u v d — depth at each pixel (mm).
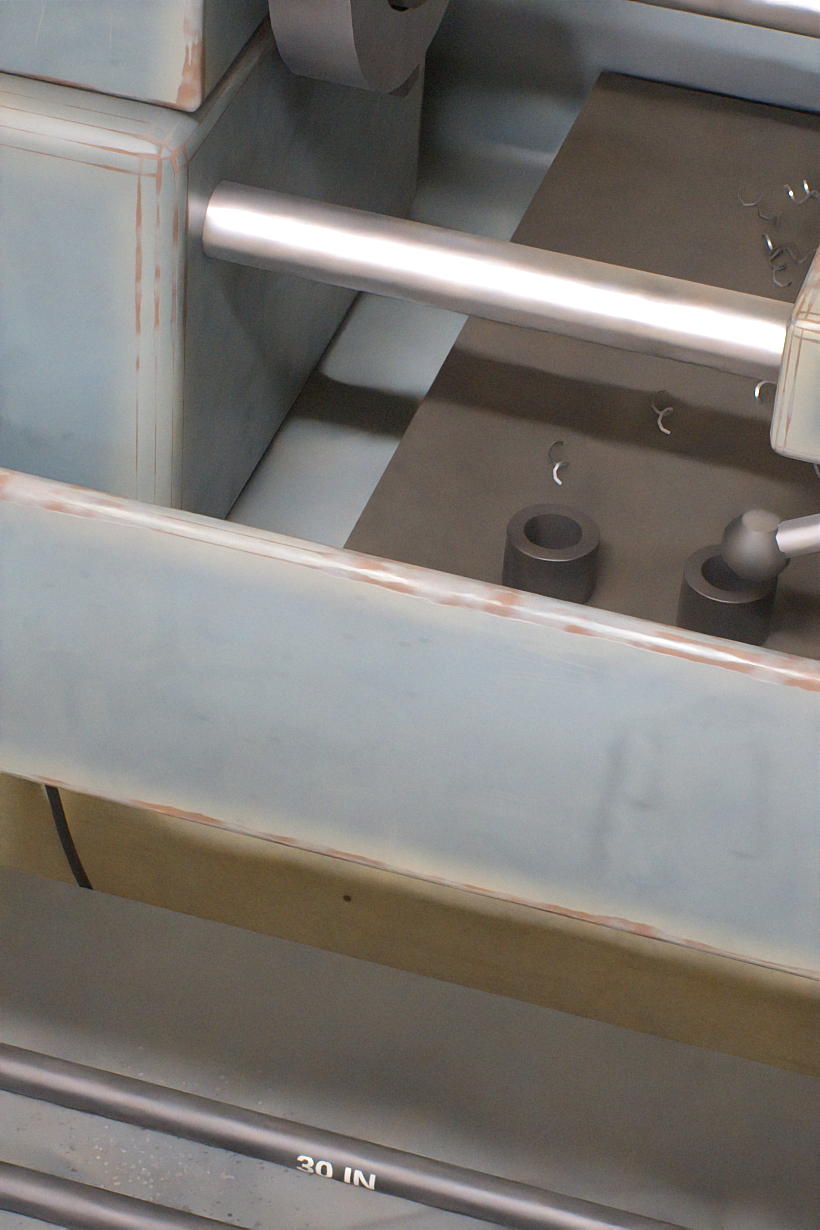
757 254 1355
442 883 1195
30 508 1146
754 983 1895
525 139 1492
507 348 1298
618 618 1109
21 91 1139
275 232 1162
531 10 1454
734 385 1288
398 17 1203
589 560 1174
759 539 1114
